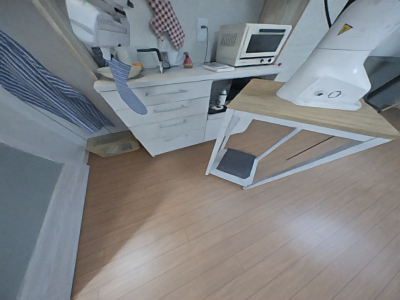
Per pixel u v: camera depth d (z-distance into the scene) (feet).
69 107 2.594
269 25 1.971
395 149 4.253
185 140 3.654
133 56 2.359
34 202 1.991
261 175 3.450
